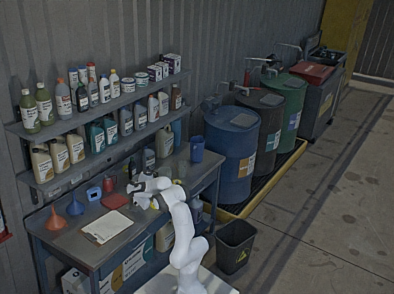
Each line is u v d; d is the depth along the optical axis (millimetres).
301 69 5434
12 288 2798
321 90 5211
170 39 3415
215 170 3516
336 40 6740
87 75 2751
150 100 3110
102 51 2799
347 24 6554
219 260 3514
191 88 3937
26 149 2472
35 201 2671
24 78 2355
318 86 5275
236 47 4484
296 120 4964
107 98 2660
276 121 4331
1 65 2215
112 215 2769
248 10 4488
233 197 4121
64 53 2534
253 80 5214
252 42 4831
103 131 2723
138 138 2981
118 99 2728
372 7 7698
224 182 4010
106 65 2874
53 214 2630
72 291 2878
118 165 3249
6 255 2653
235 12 4248
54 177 2484
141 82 2930
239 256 3451
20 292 2906
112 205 2841
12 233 2660
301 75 5333
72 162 2616
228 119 3943
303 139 5741
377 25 7768
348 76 7673
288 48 6004
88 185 3017
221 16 4027
